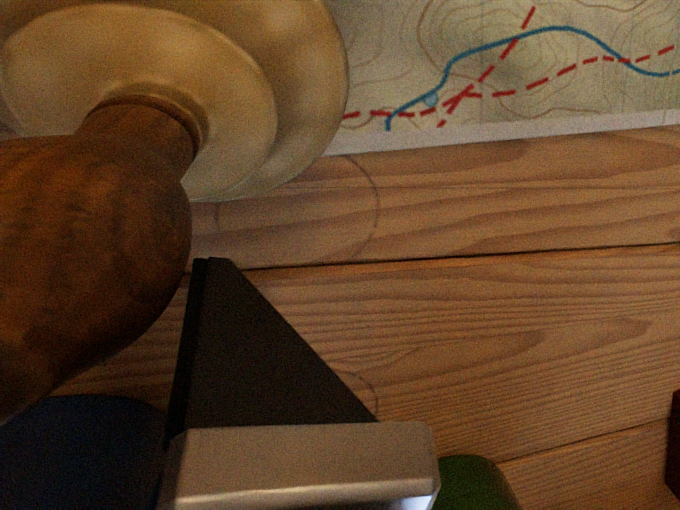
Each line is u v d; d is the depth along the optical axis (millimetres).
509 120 290
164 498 74
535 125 298
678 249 395
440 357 335
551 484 434
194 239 247
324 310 289
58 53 145
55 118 148
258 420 89
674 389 460
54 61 145
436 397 346
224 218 249
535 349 369
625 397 434
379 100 256
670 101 334
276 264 269
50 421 237
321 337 294
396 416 338
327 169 261
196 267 114
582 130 313
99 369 252
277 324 107
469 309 331
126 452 238
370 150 264
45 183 86
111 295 82
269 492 78
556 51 287
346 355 305
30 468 222
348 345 304
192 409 87
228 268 115
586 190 335
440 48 260
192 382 91
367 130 259
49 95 146
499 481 371
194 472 77
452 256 316
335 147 256
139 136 121
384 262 297
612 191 345
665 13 308
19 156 91
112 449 236
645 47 310
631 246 376
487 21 265
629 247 375
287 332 106
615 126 322
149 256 89
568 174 324
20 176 86
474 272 322
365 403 324
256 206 253
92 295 80
